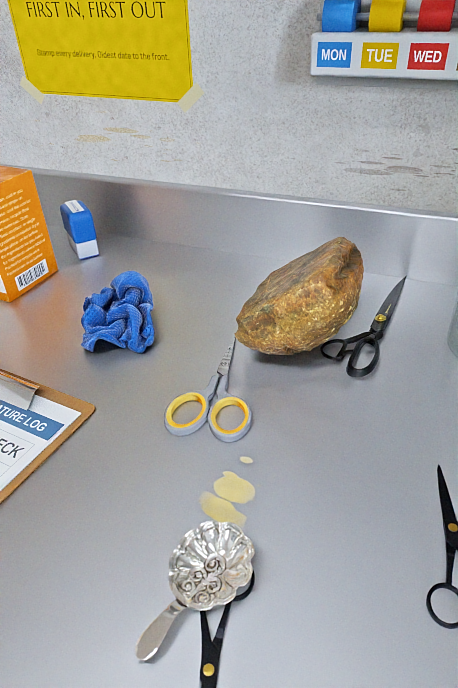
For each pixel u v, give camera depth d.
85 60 0.776
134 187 0.841
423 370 0.590
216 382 0.573
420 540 0.421
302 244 0.787
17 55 0.815
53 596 0.394
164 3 0.689
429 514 0.440
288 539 0.426
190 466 0.491
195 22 0.689
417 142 0.673
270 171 0.771
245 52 0.688
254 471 0.483
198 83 0.735
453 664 0.347
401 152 0.687
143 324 0.658
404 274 0.754
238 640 0.364
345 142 0.707
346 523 0.436
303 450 0.501
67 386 0.590
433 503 0.448
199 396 0.555
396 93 0.649
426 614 0.374
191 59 0.718
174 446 0.511
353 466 0.484
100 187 0.867
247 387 0.578
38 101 0.847
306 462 0.489
